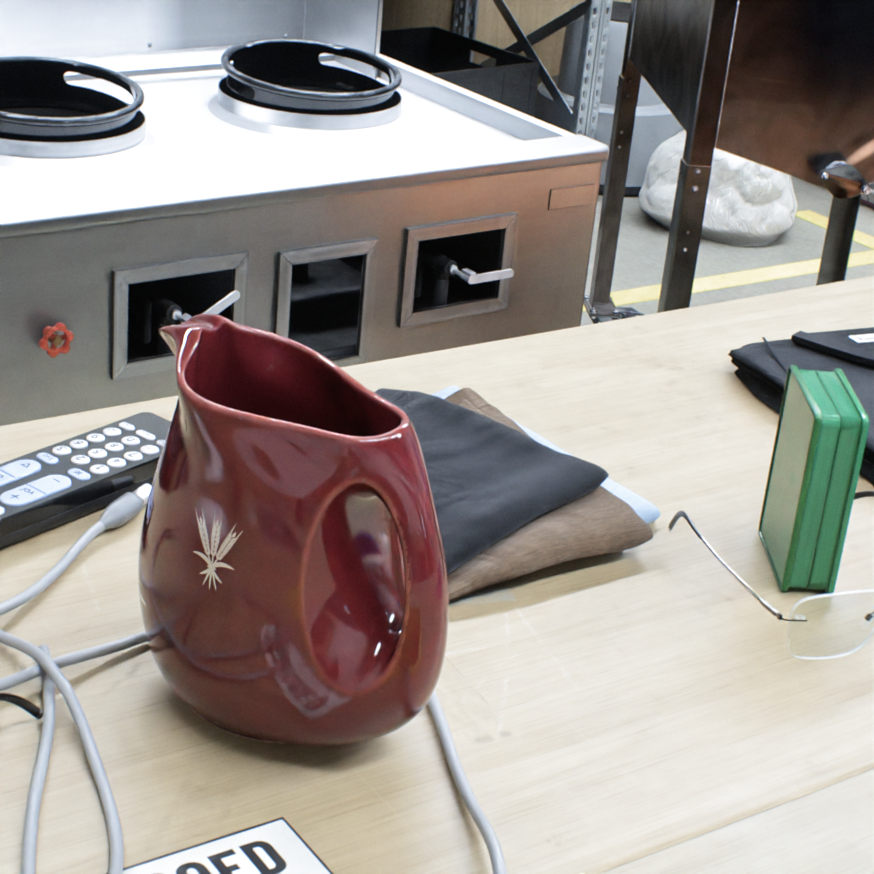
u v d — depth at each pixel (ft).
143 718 2.479
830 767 2.512
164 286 9.267
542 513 2.973
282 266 7.717
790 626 2.727
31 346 7.171
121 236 7.215
